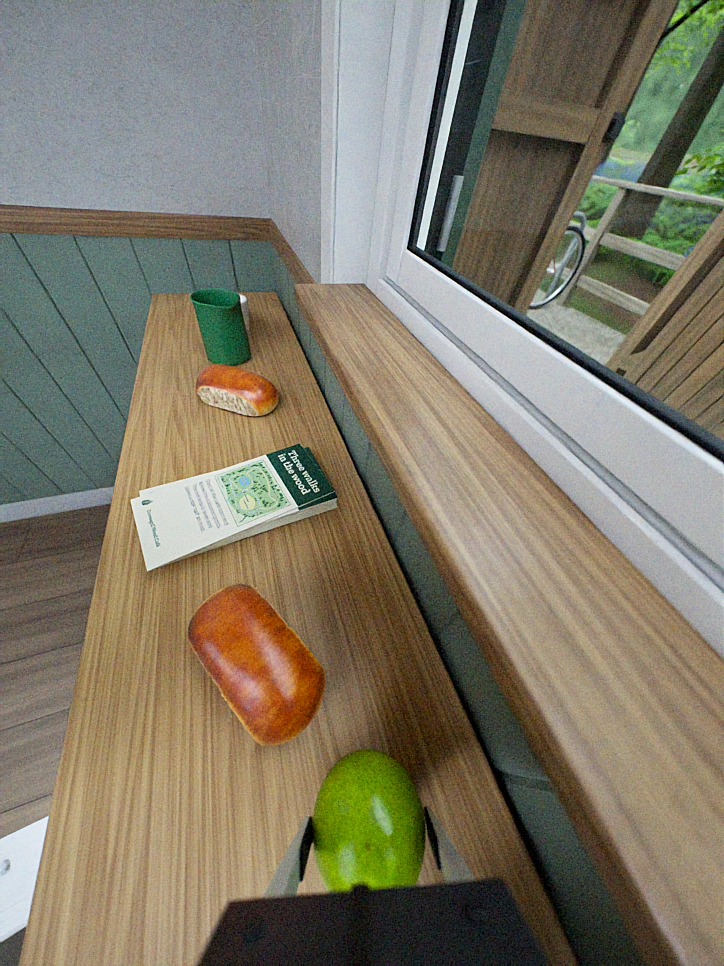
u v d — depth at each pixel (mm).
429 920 92
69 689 874
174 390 514
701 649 141
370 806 173
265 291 885
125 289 782
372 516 385
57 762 778
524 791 219
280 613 299
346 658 280
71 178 627
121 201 672
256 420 484
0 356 803
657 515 171
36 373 856
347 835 167
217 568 323
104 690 248
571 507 190
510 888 201
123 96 576
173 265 777
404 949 84
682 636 144
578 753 112
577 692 125
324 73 301
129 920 180
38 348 816
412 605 317
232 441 448
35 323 776
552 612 146
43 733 810
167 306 720
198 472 404
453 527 172
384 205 346
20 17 492
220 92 607
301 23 347
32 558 1104
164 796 214
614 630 143
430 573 295
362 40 275
